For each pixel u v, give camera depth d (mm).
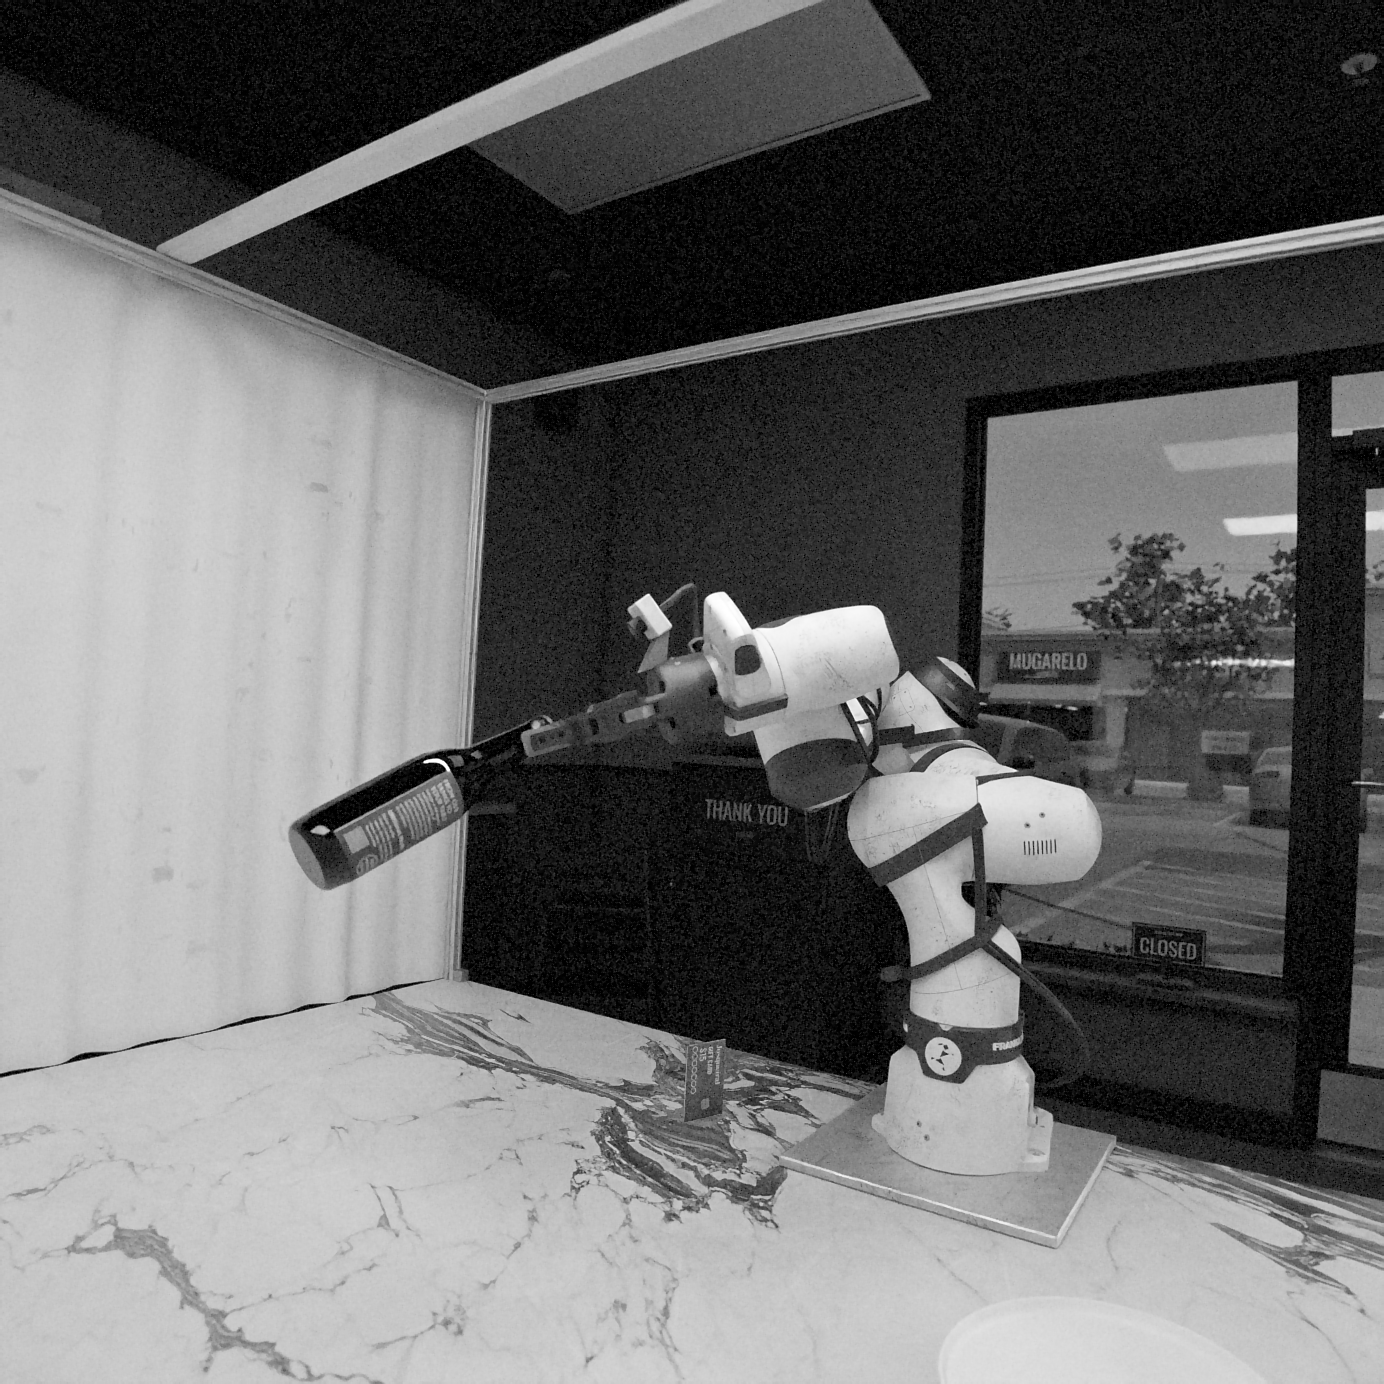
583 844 4065
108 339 1146
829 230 3083
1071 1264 792
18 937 1084
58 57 2326
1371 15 1978
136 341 1183
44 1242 734
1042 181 2732
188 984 1247
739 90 2391
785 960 3167
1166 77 2247
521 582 4001
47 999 1103
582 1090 1145
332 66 2364
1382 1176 2636
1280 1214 886
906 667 3628
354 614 1456
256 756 1341
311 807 1416
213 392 1265
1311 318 2938
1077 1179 931
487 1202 859
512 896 3996
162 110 2554
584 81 823
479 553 1635
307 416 1388
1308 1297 743
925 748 1252
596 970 4356
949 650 3540
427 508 1581
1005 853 960
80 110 2523
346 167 971
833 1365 650
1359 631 2899
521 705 4017
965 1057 950
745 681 834
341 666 1447
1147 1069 3089
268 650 1354
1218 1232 851
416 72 2384
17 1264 700
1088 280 1102
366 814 711
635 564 4363
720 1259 783
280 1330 652
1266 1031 2907
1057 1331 680
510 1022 1394
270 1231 782
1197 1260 801
